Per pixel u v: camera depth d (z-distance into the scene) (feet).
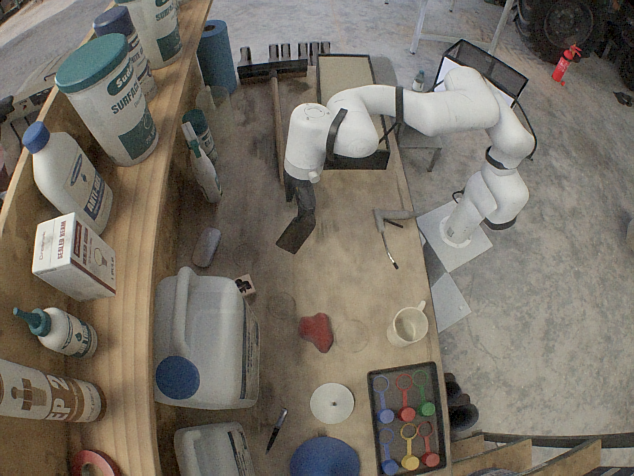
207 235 3.092
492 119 1.937
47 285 1.218
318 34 9.148
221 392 1.710
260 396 2.617
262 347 2.781
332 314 2.899
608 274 6.150
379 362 2.736
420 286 2.998
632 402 4.834
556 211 6.791
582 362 5.376
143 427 1.166
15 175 1.029
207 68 3.500
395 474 2.328
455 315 5.826
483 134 7.617
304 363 2.733
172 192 3.066
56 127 1.271
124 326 1.336
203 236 3.090
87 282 1.211
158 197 1.592
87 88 1.125
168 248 2.900
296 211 3.283
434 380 2.610
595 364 5.329
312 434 2.497
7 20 14.148
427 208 6.731
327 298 2.954
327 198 3.342
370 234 3.195
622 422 4.677
